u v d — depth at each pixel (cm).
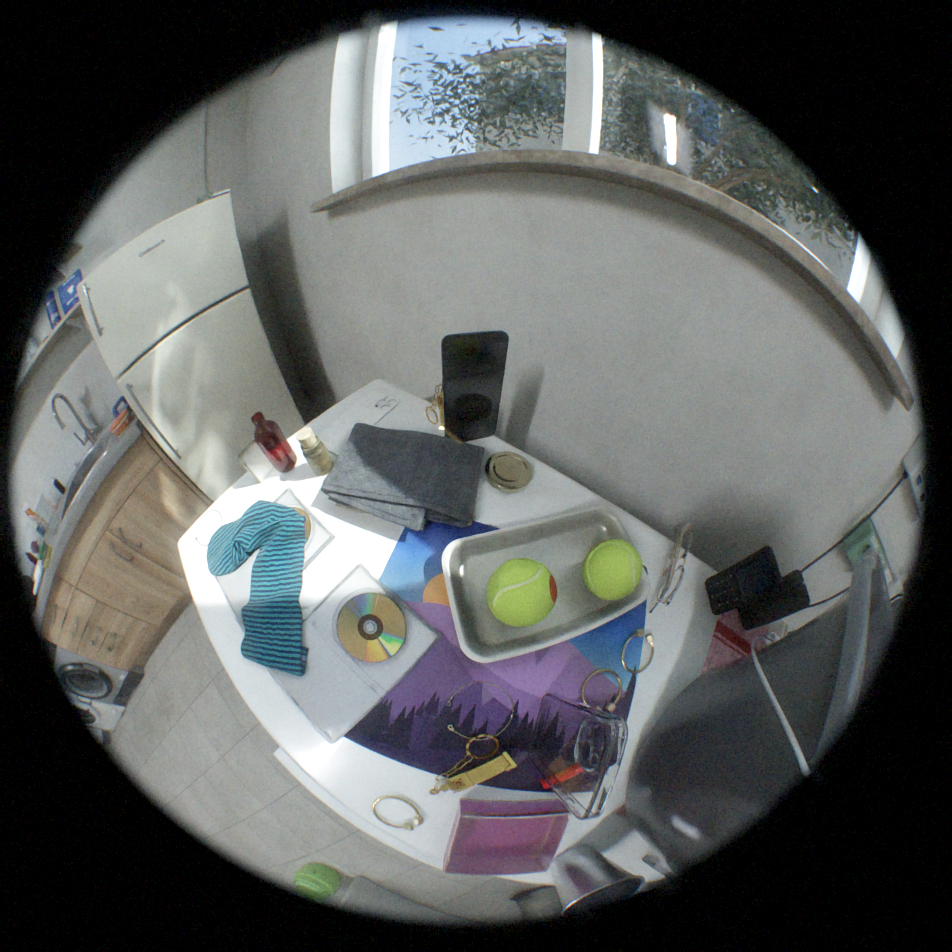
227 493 31.5
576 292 31.5
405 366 69.6
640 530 30.5
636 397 36.5
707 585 24.0
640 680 18.6
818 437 14.0
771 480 24.2
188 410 52.6
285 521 26.0
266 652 18.1
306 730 14.4
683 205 12.4
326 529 29.5
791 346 12.9
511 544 28.8
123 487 36.5
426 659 21.2
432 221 34.2
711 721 7.4
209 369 53.7
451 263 39.6
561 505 32.9
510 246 31.6
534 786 11.9
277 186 37.8
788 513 22.8
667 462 39.2
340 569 26.6
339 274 57.9
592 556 23.6
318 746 13.4
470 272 39.1
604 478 51.8
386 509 28.7
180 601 71.8
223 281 41.5
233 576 23.7
